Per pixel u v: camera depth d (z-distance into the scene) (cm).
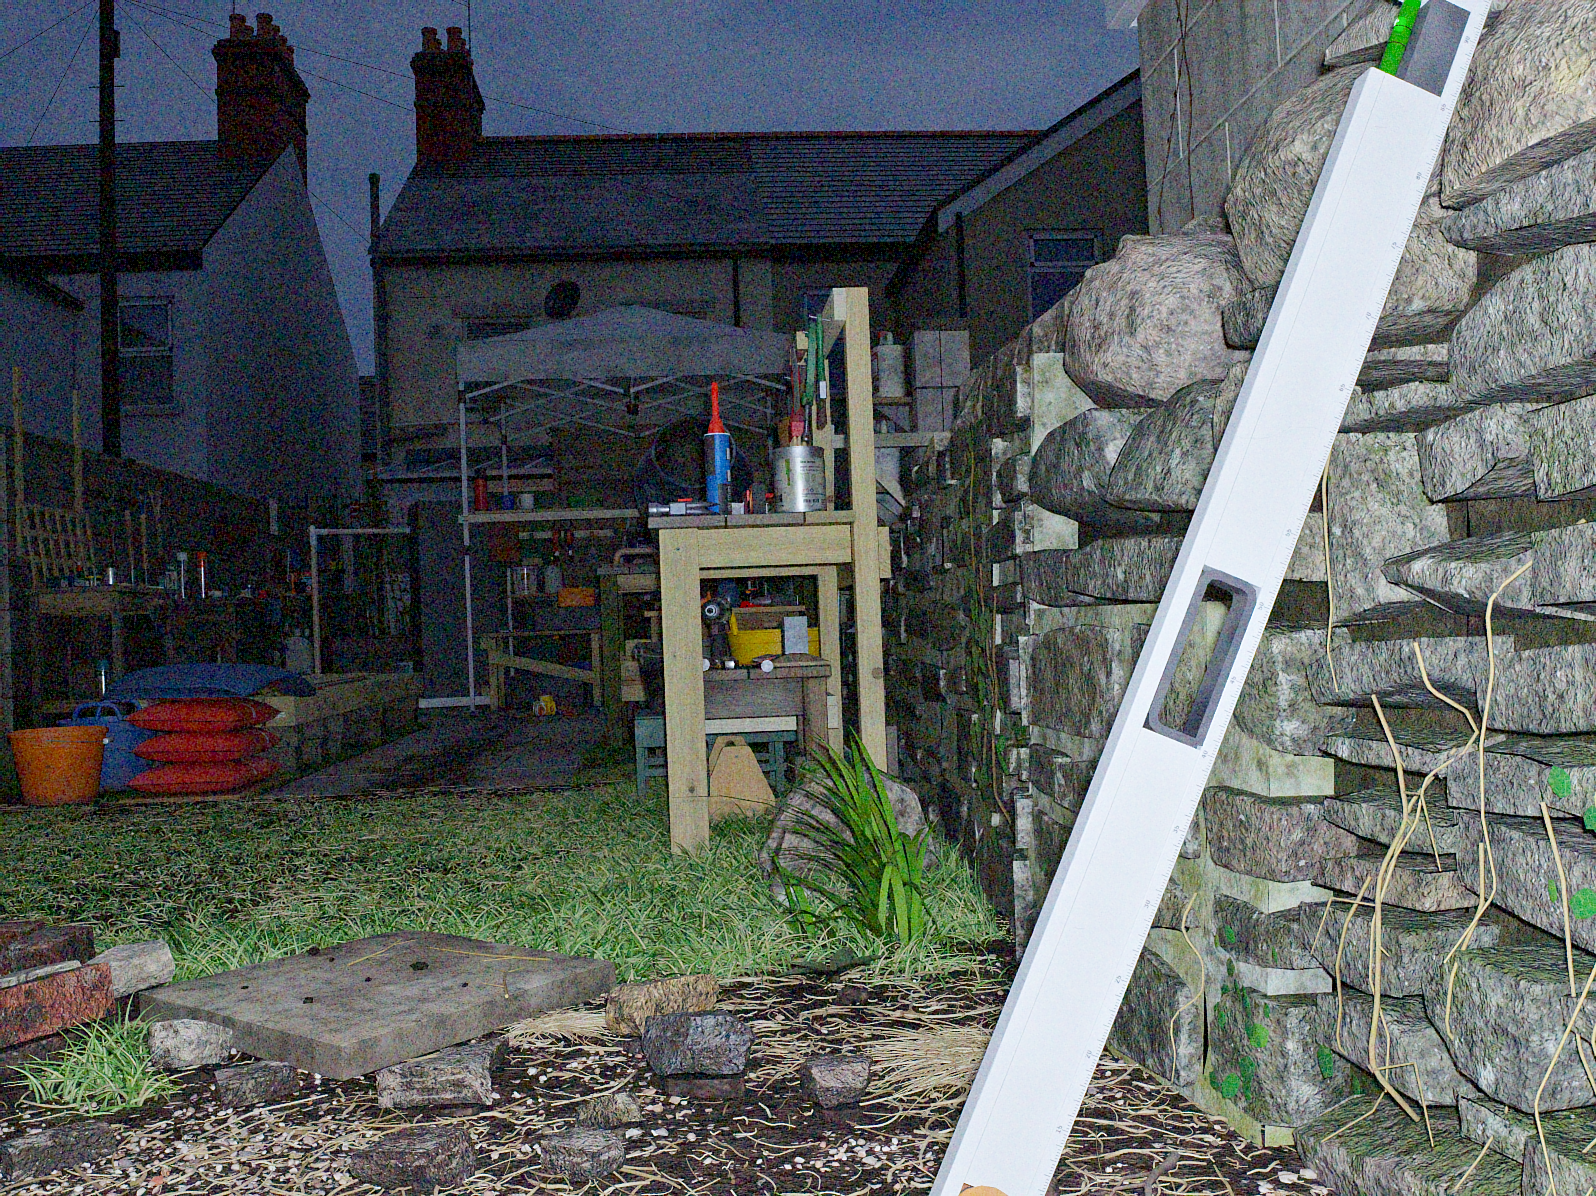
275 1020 156.4
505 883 256.9
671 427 680.6
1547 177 90.2
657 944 193.2
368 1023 154.0
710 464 274.3
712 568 342.5
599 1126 126.6
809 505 270.0
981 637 209.4
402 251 1724.8
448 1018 157.5
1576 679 85.8
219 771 418.9
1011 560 213.5
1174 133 267.1
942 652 287.4
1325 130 127.3
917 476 307.7
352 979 174.1
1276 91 220.8
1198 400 134.6
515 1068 148.8
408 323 1748.6
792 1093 138.4
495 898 243.0
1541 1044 86.5
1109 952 86.2
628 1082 143.9
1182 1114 128.3
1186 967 132.8
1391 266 88.3
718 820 297.5
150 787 416.4
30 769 407.7
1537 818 95.9
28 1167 120.7
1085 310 160.0
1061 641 165.1
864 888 195.8
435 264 1741.6
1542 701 89.3
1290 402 87.7
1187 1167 115.4
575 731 638.3
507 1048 152.2
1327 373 87.9
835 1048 153.1
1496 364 96.2
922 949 183.7
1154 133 278.2
